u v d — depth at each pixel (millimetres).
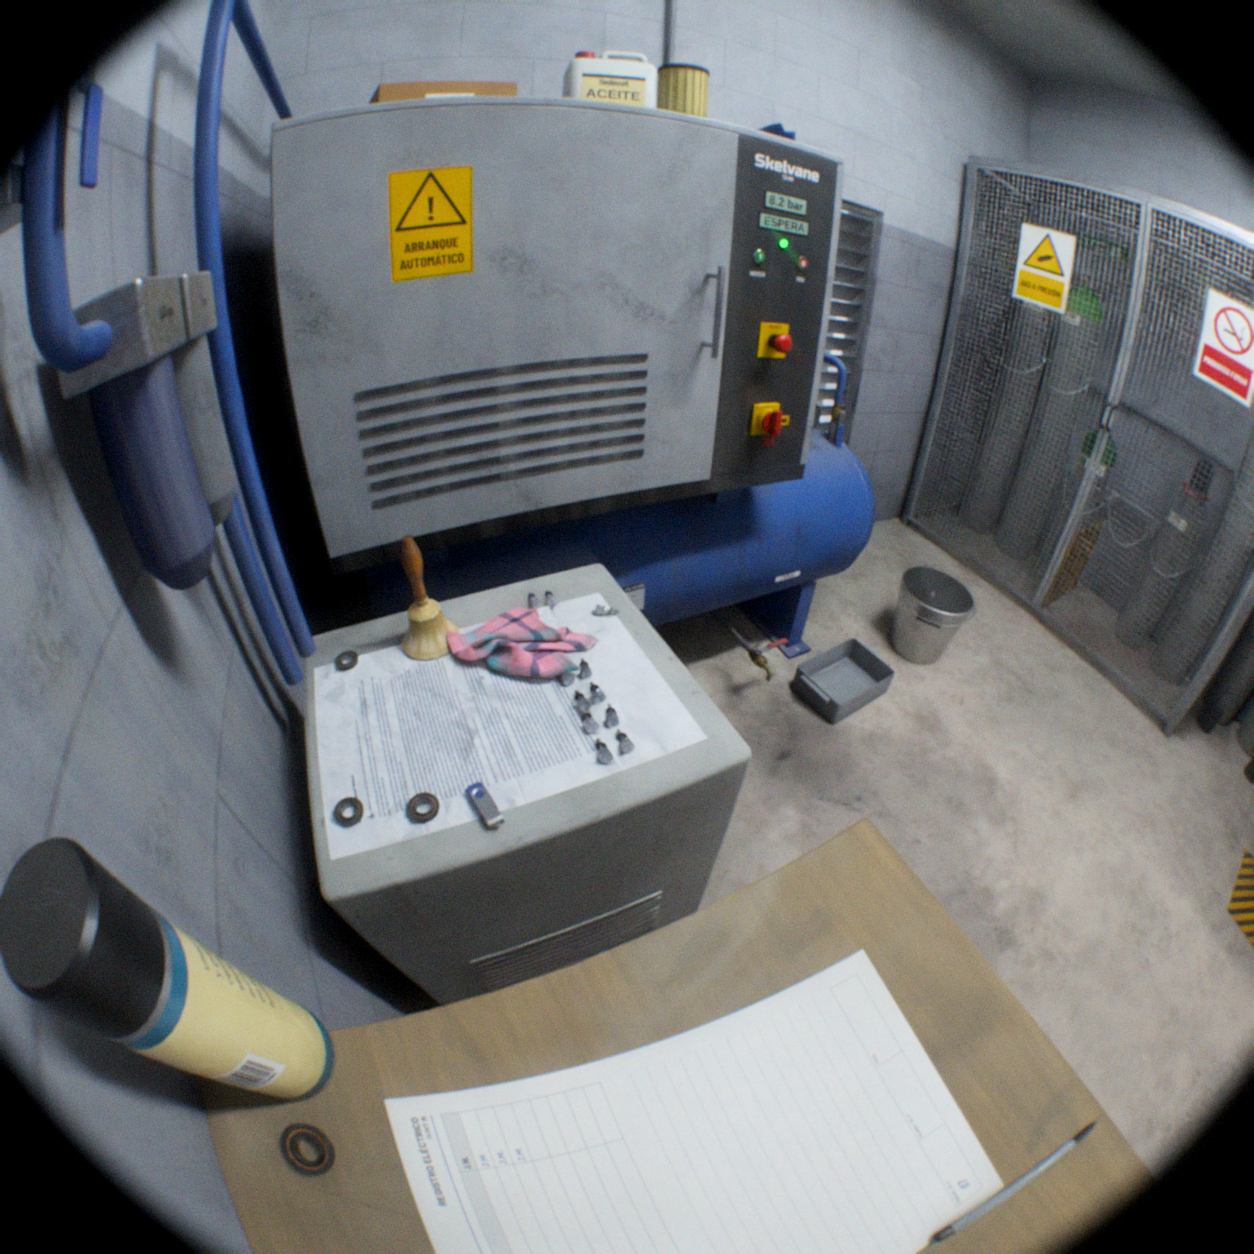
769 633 1868
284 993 351
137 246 286
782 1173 169
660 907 768
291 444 1215
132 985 91
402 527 853
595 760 570
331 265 563
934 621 1633
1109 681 1695
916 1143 169
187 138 325
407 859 459
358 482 772
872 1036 231
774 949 285
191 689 407
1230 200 688
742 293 887
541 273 709
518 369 786
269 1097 172
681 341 878
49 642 192
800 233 846
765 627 1894
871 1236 124
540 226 661
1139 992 722
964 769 1404
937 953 270
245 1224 92
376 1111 186
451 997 683
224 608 554
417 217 577
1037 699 1628
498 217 628
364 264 586
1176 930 820
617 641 723
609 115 580
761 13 922
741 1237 137
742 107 1160
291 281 548
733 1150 183
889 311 1879
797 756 1464
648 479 1022
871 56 1101
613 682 664
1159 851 1051
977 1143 157
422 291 649
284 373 1142
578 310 771
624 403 906
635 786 546
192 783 353
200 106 229
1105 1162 104
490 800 510
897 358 2050
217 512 404
